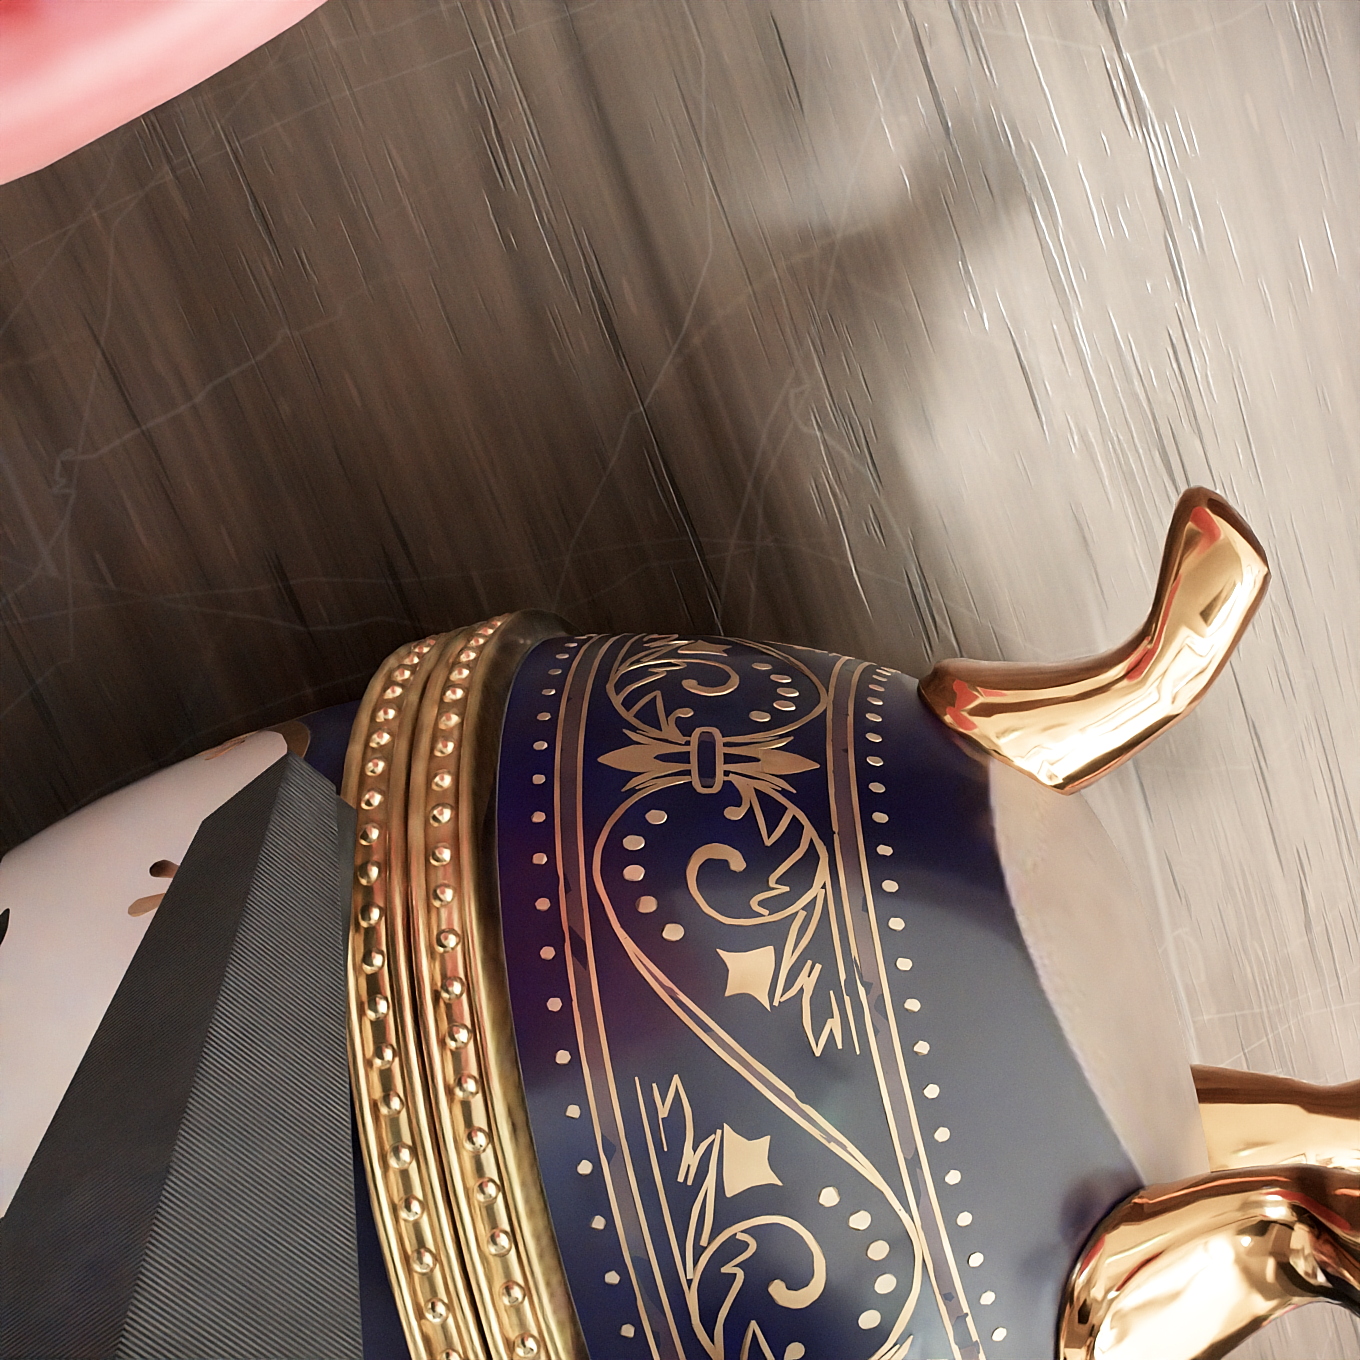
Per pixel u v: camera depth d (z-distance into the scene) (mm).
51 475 186
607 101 183
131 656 193
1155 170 192
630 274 188
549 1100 144
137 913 158
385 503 192
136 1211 113
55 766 195
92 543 189
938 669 166
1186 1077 169
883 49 185
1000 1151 147
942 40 186
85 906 160
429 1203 143
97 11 81
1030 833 158
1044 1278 148
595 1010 146
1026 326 195
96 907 160
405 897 150
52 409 185
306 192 182
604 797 153
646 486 195
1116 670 164
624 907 149
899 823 154
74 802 197
